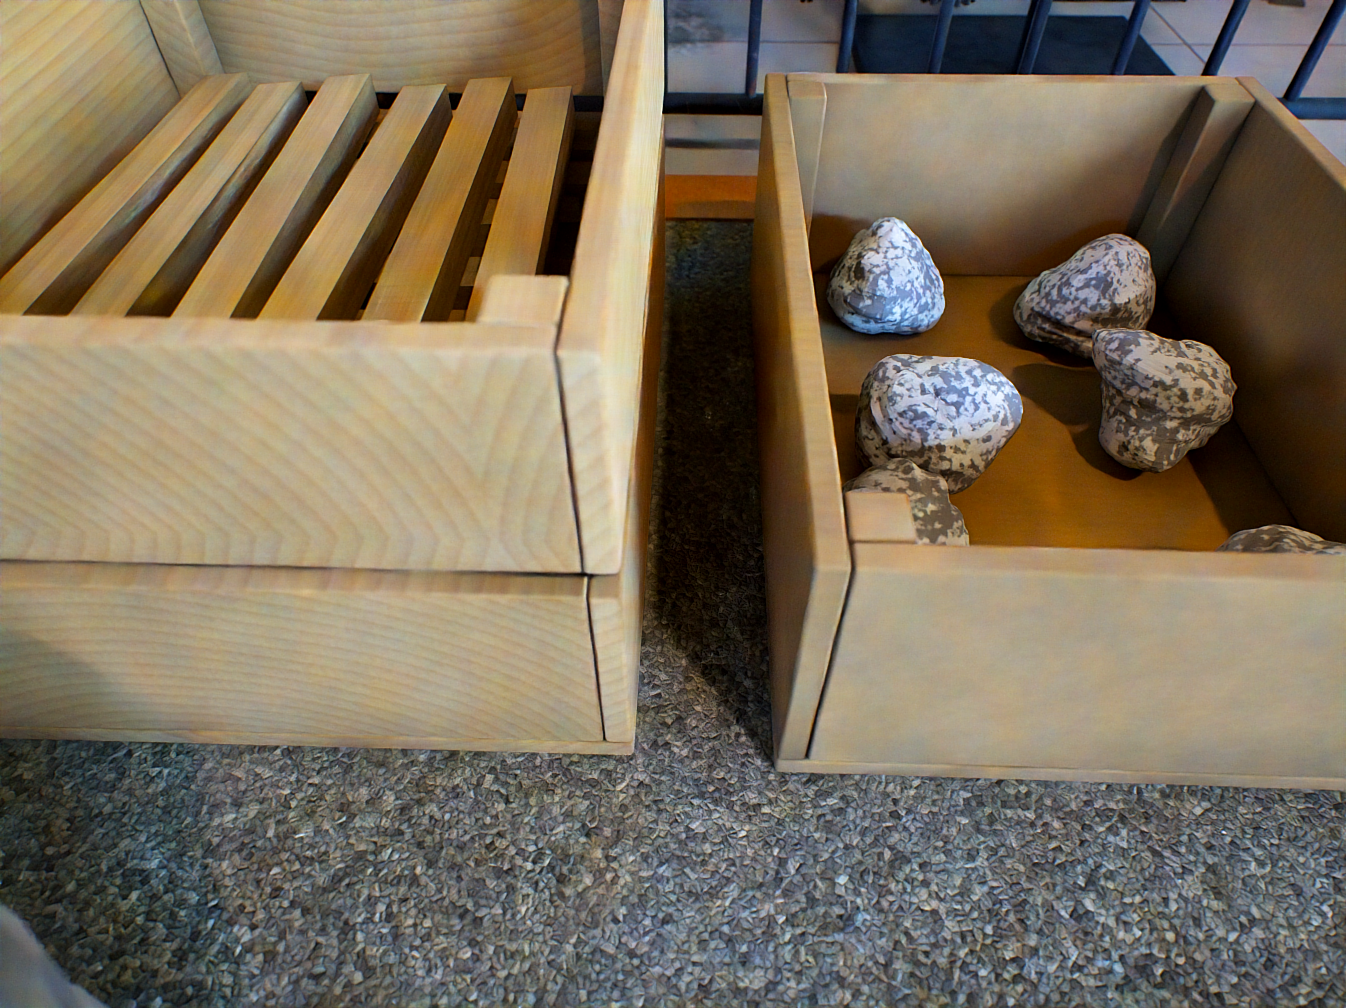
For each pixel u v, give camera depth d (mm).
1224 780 326
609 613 267
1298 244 408
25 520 242
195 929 298
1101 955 292
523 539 241
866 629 260
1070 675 275
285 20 451
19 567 271
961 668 274
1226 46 568
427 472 222
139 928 298
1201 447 441
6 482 230
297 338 195
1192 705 286
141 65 432
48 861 313
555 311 202
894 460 357
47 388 205
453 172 365
